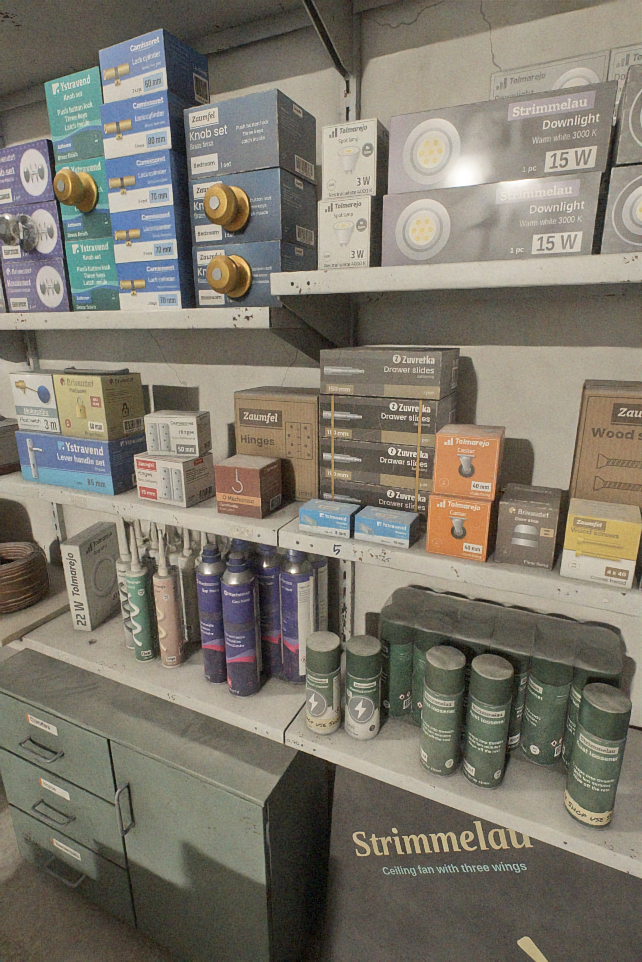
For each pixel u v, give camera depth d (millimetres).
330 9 781
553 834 766
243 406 974
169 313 821
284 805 1090
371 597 1150
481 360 922
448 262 648
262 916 1091
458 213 630
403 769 871
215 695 1049
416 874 1098
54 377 1020
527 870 996
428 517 738
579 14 743
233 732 1165
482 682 785
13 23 920
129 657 1171
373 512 801
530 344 881
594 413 698
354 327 992
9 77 1117
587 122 566
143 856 1233
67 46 996
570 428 888
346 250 690
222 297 833
